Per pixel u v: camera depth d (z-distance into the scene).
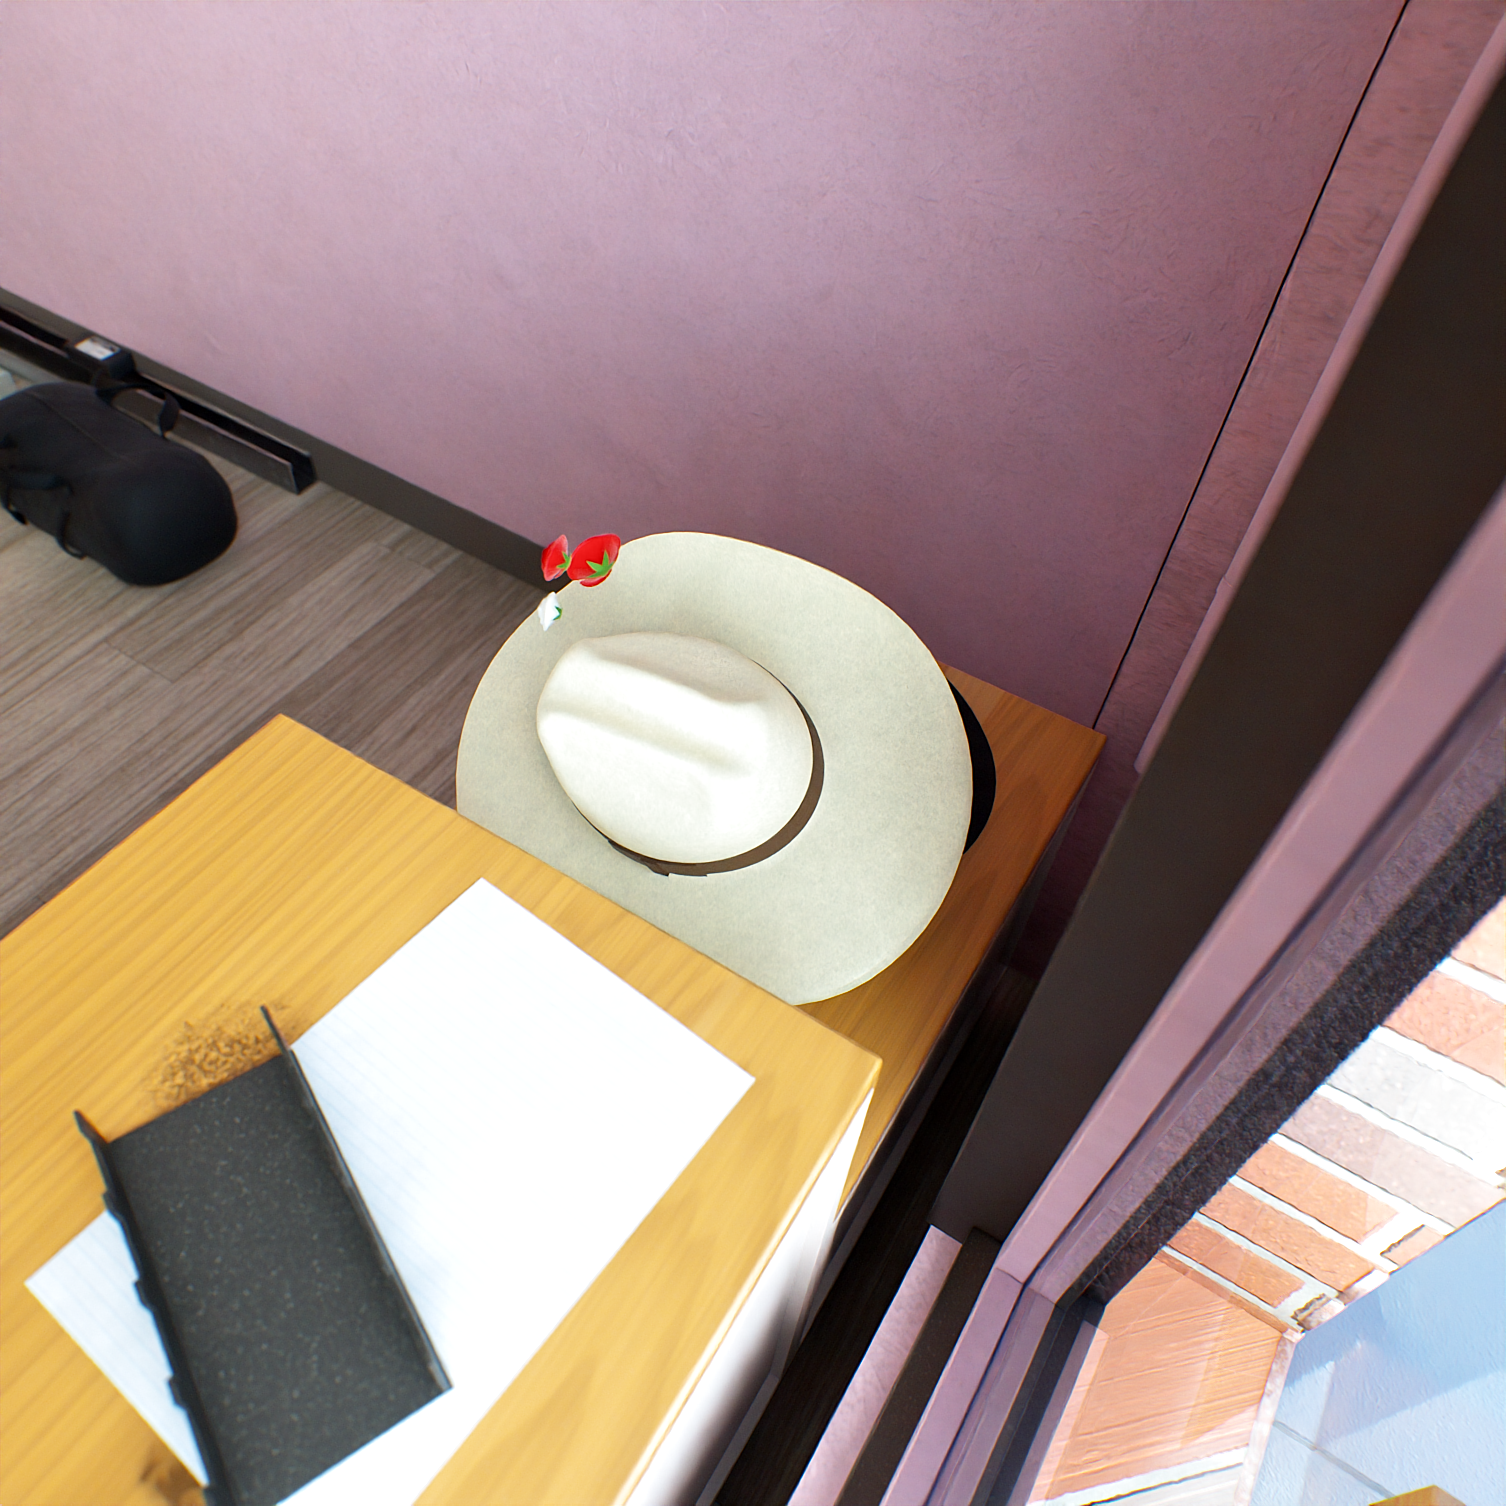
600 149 1.353
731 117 1.239
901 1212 1.348
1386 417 0.345
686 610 0.936
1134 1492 0.791
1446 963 0.556
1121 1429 0.814
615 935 0.706
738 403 1.483
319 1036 0.656
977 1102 1.436
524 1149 0.621
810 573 0.882
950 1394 0.756
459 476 1.896
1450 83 0.722
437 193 1.530
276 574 1.965
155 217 1.884
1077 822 1.307
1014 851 1.057
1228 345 1.118
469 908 0.712
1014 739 1.143
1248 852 0.482
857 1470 0.751
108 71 1.719
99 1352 0.552
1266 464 0.932
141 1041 0.650
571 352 1.584
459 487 1.915
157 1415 0.537
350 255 1.696
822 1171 0.640
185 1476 0.523
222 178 1.737
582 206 1.417
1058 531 1.351
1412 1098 0.627
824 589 0.886
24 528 2.007
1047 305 1.187
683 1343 0.567
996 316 1.224
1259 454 0.930
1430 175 0.721
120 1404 0.540
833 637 0.894
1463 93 0.694
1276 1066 0.515
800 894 0.850
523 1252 0.589
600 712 0.803
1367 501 0.364
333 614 1.913
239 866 0.725
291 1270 0.575
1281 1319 0.847
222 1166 0.605
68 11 1.685
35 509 1.908
